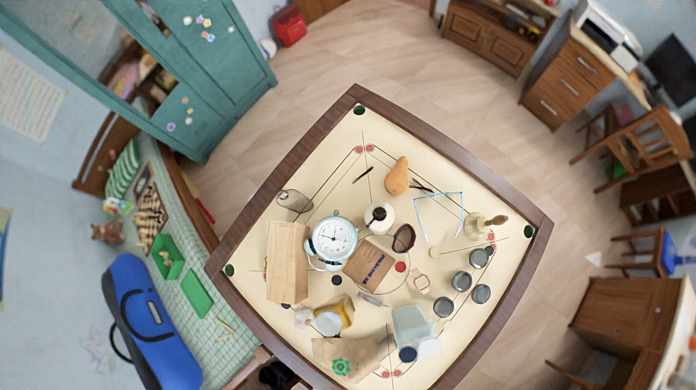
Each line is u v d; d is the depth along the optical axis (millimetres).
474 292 443
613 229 871
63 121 422
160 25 520
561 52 686
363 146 635
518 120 1216
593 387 299
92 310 379
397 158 614
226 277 545
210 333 603
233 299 512
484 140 1196
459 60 1416
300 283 480
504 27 1029
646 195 622
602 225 904
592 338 557
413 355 278
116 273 509
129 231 785
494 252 505
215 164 1342
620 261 780
